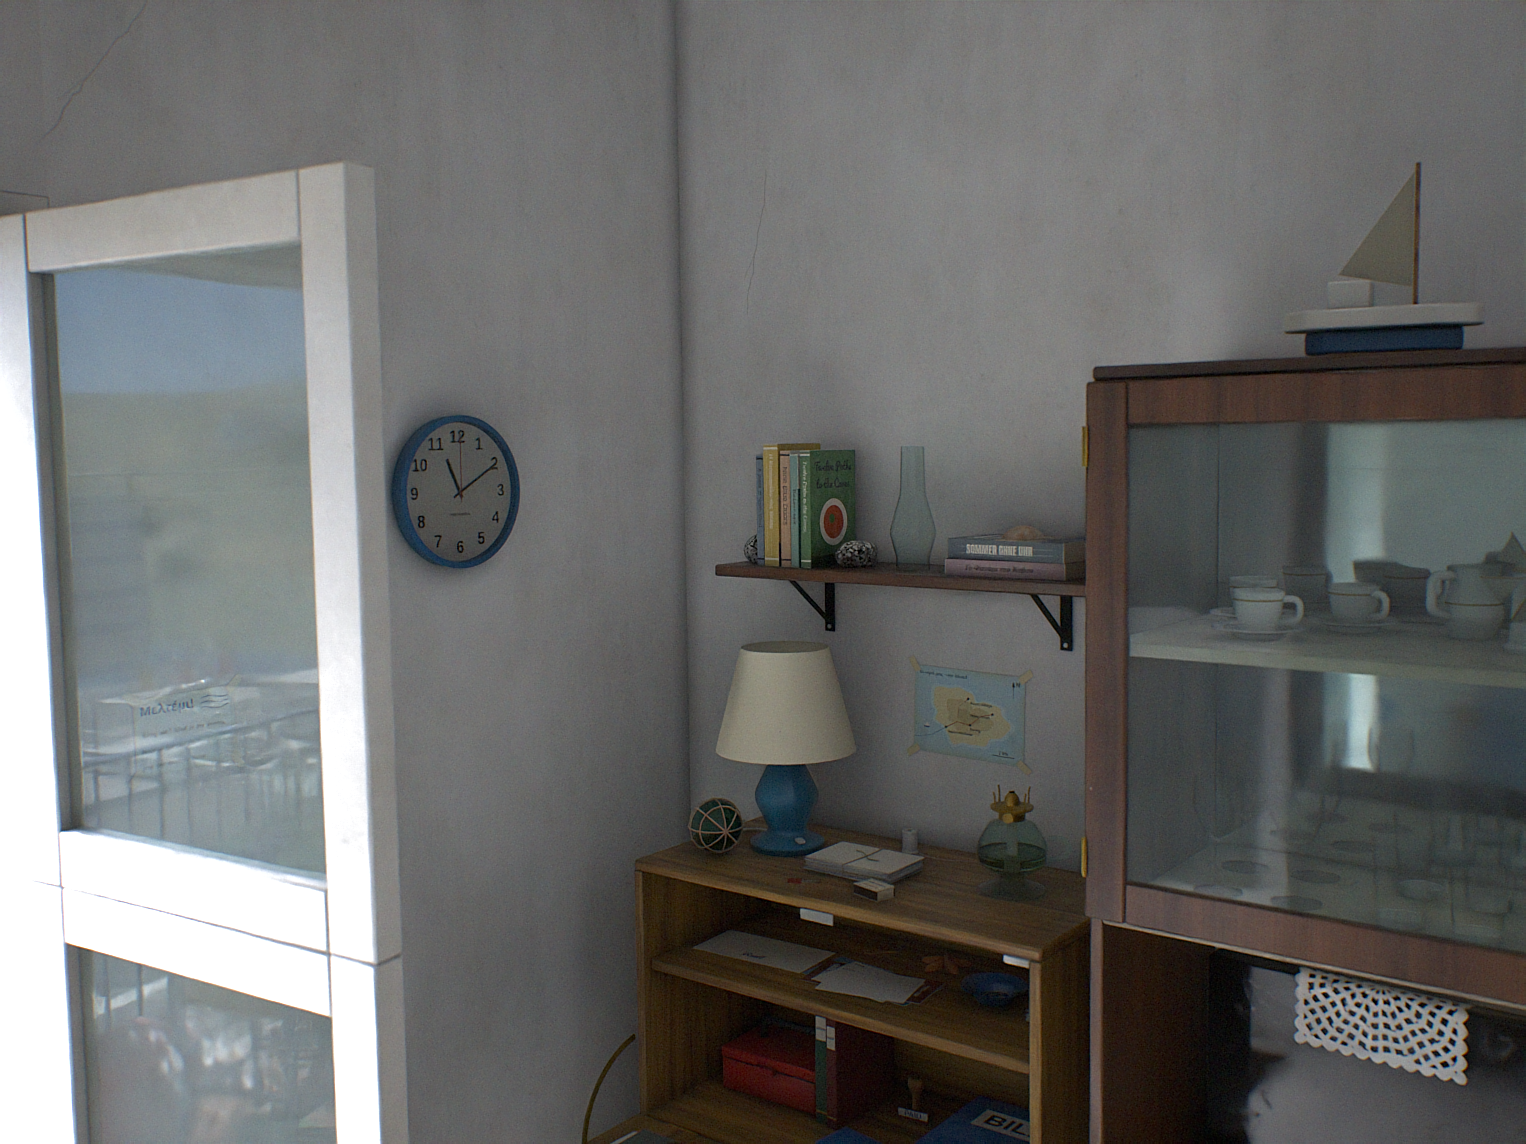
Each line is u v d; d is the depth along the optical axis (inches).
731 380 106.48
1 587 74.87
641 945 95.77
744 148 104.21
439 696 92.11
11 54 69.91
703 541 109.26
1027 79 90.36
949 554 89.57
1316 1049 77.06
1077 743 91.57
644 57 104.77
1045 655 92.49
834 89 99.15
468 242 92.58
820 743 93.71
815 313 101.47
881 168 97.31
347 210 56.63
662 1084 97.76
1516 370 59.87
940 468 96.21
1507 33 73.97
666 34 106.52
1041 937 79.57
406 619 89.83
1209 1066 81.11
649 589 107.34
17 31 70.09
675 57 107.39
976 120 92.72
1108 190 87.65
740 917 103.81
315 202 57.43
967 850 97.08
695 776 111.47
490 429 92.59
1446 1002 72.79
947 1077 98.30
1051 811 93.04
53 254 66.70
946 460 95.89
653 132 105.82
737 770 108.85
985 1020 85.25
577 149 99.84
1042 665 92.68
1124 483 70.71
